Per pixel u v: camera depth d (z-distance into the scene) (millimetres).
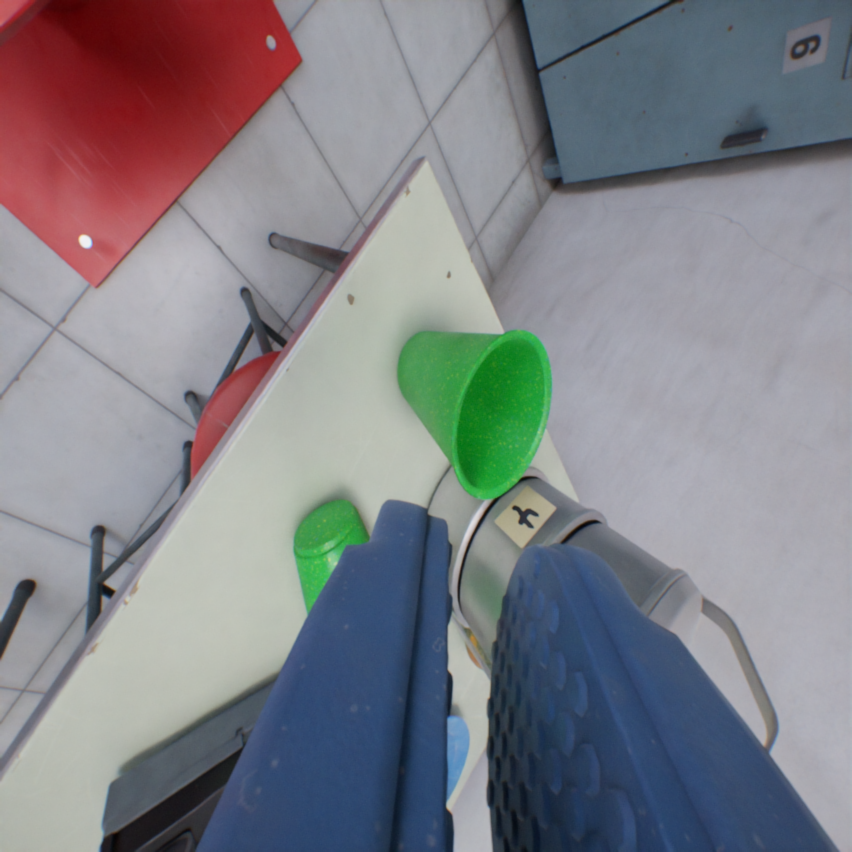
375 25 820
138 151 646
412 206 234
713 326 700
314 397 232
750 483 549
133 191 657
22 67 547
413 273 249
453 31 928
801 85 656
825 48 608
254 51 700
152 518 842
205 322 792
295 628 278
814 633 440
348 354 238
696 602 206
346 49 800
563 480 468
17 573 726
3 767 193
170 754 230
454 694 461
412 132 941
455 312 281
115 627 202
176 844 214
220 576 230
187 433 834
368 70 838
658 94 827
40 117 571
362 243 227
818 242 654
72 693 199
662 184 973
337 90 813
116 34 592
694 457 613
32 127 569
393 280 242
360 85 837
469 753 543
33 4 213
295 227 843
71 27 564
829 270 621
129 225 667
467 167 1068
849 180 672
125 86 615
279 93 752
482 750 570
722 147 783
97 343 697
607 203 1080
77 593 797
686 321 740
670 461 633
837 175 690
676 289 791
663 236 885
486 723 548
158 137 656
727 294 713
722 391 635
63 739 203
